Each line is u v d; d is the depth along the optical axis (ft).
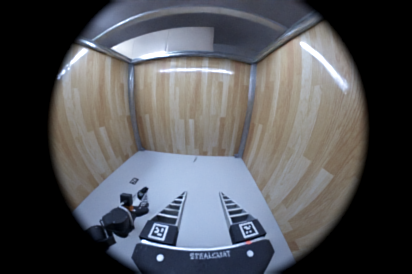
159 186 1.515
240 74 2.052
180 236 0.701
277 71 1.183
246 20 1.740
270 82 1.433
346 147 0.254
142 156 2.386
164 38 1.954
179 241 0.630
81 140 0.734
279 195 0.980
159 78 2.019
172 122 2.456
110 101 1.404
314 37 0.338
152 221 0.190
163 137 2.608
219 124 2.514
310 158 0.645
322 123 0.529
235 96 2.257
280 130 1.235
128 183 1.341
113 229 0.238
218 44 3.540
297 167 0.809
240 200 1.348
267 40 2.484
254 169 1.922
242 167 2.343
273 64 1.244
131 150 2.273
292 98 0.958
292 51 0.745
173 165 2.254
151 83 2.048
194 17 1.825
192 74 2.038
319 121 0.566
